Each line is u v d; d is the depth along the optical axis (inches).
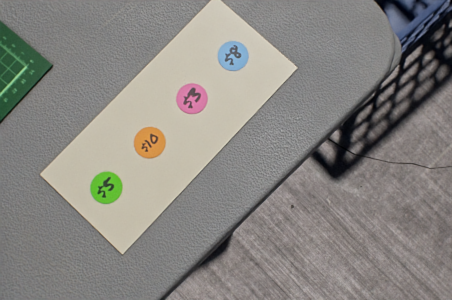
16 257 19.42
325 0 20.97
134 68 20.53
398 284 47.78
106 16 20.86
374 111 50.26
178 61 20.53
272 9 20.91
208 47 20.62
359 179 49.25
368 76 20.49
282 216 48.72
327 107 20.29
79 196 19.72
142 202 19.68
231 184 19.83
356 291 47.68
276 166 19.94
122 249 19.42
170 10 20.90
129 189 19.76
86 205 19.66
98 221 19.57
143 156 19.93
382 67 20.54
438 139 49.84
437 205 48.88
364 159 49.54
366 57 20.60
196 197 19.76
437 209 48.82
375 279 47.85
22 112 20.26
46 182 19.84
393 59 21.25
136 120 20.16
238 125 20.14
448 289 47.71
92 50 20.64
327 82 20.45
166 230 19.57
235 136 20.12
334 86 20.42
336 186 49.15
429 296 47.62
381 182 49.21
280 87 20.42
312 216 48.72
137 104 20.26
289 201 48.93
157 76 20.43
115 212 19.62
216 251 48.23
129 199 19.70
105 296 19.20
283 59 20.54
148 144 20.00
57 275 19.32
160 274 19.32
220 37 20.68
